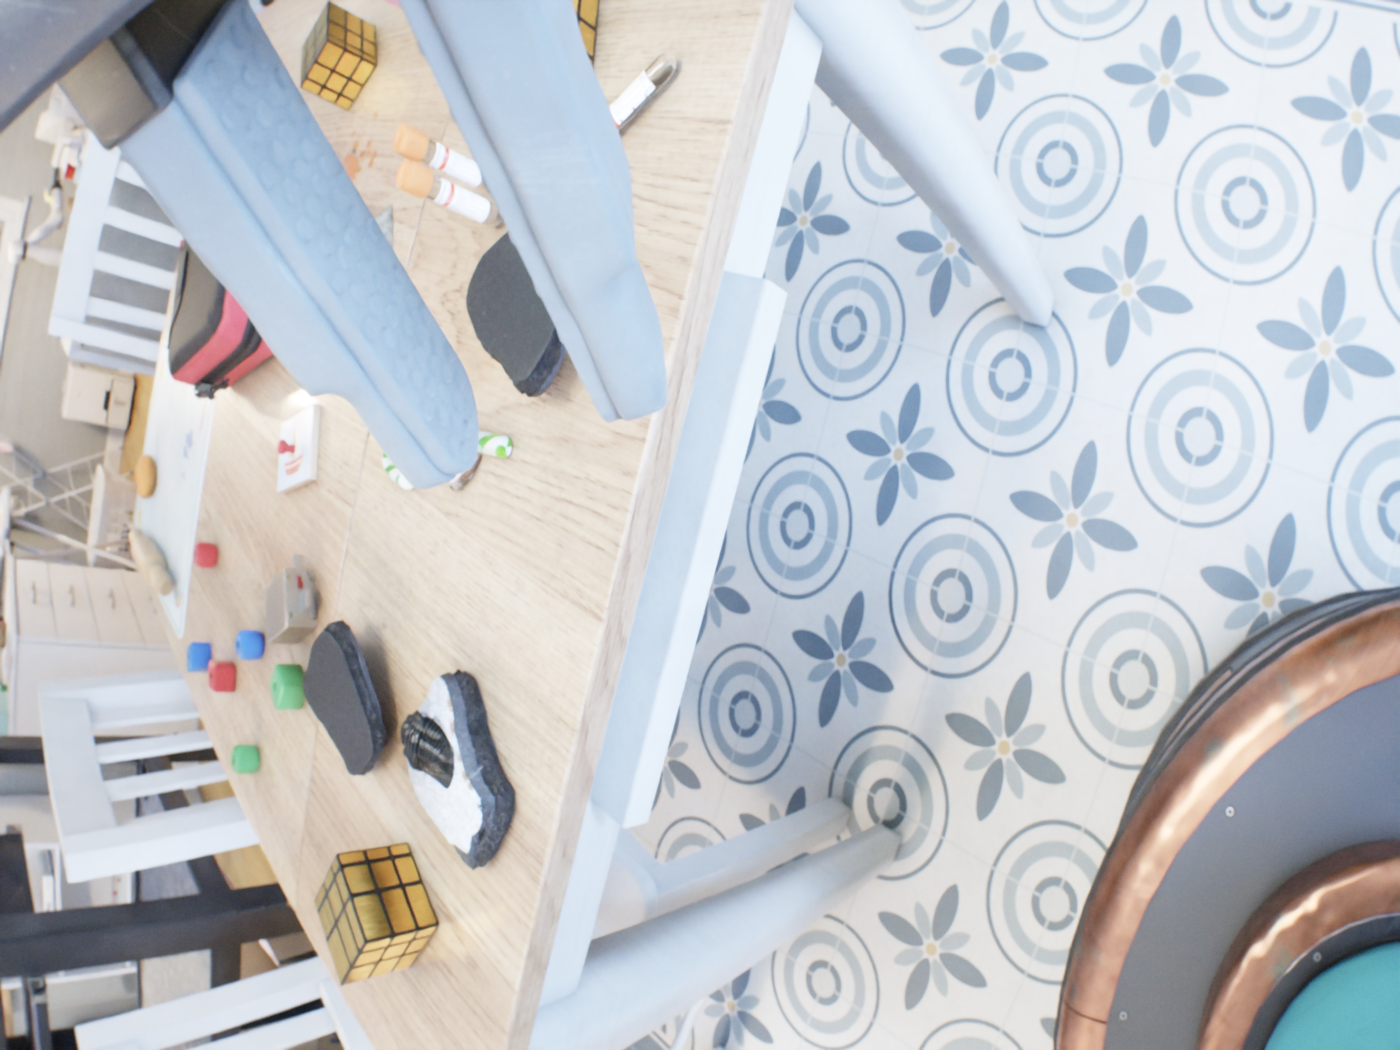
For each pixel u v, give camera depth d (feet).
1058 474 3.123
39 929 2.473
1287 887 1.305
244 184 0.267
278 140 0.286
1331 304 2.437
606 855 1.710
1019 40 3.353
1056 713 3.028
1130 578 2.892
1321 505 2.428
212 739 2.548
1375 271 2.323
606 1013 1.775
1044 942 2.927
